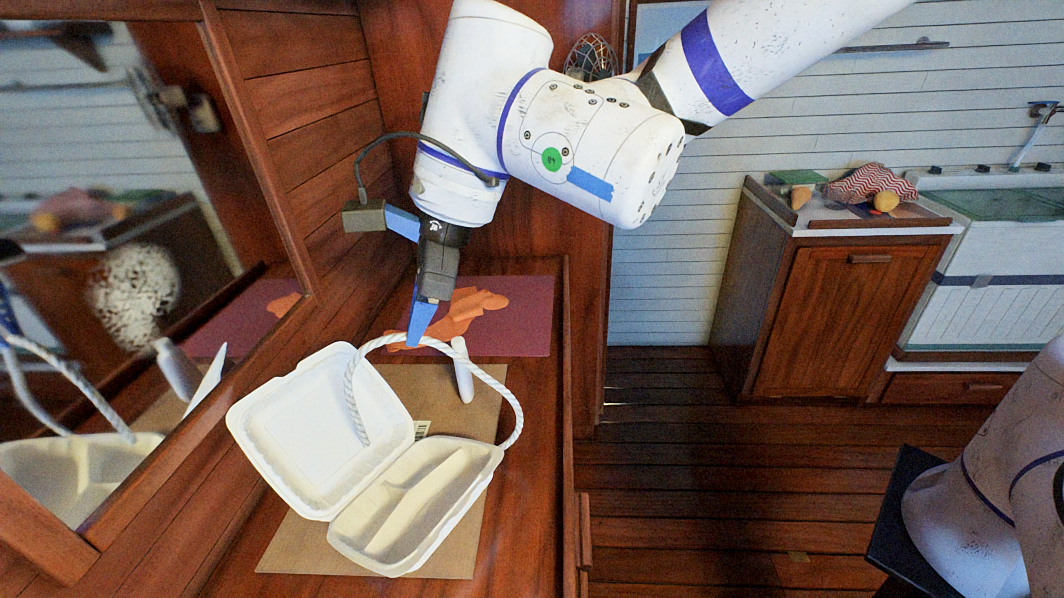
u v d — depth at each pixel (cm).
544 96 35.5
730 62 37.6
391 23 102.1
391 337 53.3
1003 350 170.3
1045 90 157.4
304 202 79.7
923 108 162.6
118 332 45.3
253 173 65.1
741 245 183.4
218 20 57.5
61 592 40.9
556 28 101.0
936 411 185.3
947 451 168.4
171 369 51.3
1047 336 165.7
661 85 41.3
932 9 146.0
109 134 44.6
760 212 165.3
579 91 35.3
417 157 43.0
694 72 39.5
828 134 169.3
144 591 48.9
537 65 38.3
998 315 161.7
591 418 173.2
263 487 68.2
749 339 176.3
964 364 170.9
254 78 67.1
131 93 46.9
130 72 46.8
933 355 170.6
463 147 40.2
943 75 156.4
